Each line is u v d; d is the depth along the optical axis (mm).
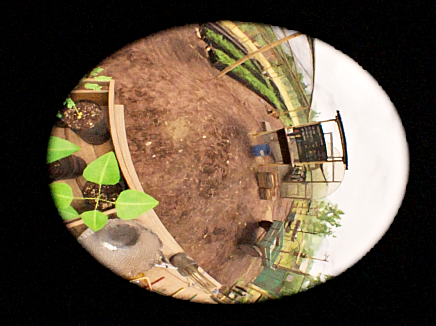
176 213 1141
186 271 297
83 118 118
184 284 322
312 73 1942
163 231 369
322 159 1884
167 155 1164
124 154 314
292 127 2119
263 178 2637
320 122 1720
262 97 4015
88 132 140
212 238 1461
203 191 1486
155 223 355
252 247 1670
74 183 171
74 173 138
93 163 109
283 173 4926
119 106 288
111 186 162
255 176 2681
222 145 1886
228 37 2643
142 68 839
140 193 139
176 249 382
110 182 128
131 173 328
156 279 247
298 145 2138
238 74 2452
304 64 1950
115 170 134
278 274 2350
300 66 2407
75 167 138
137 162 916
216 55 1794
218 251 1493
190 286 330
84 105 114
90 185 131
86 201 118
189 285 331
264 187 2819
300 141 2072
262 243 1606
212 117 1762
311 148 1978
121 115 299
